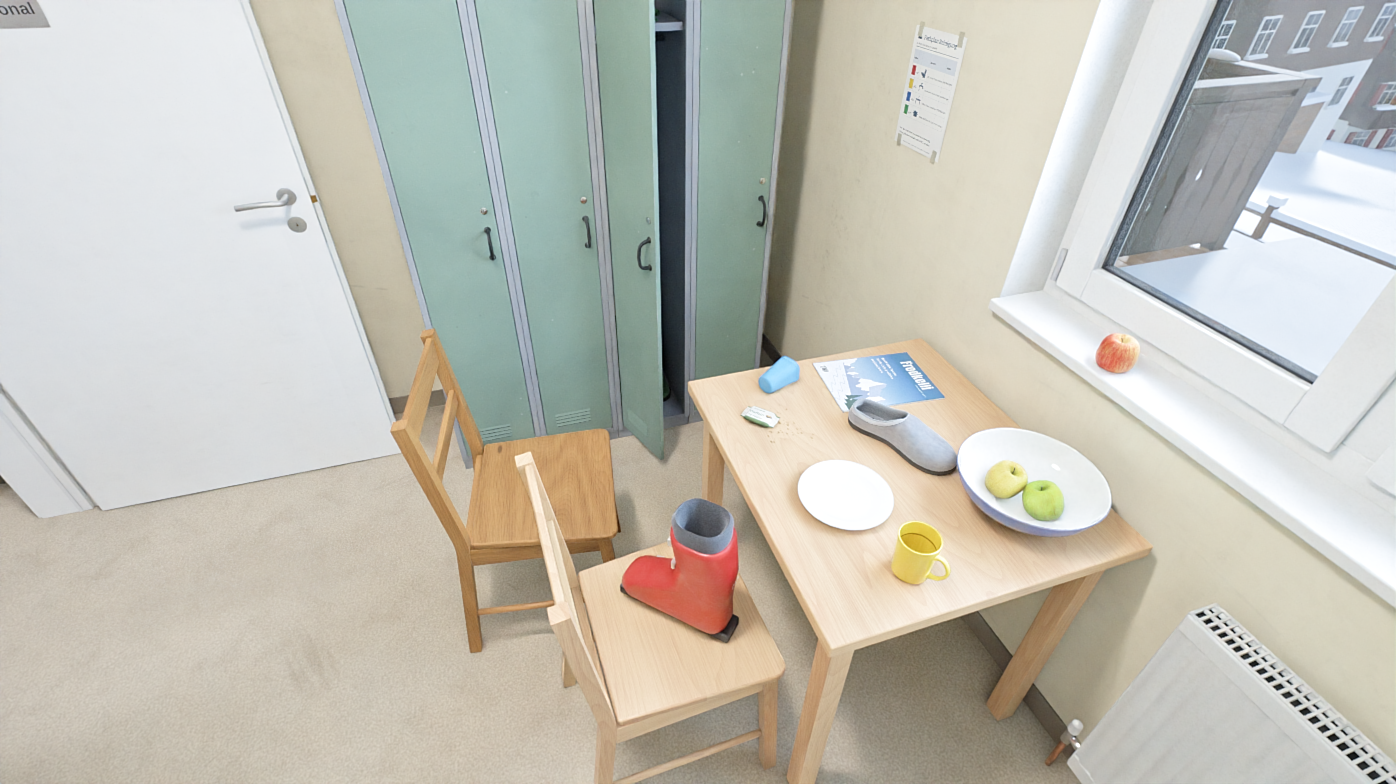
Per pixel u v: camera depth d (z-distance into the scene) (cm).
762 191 217.1
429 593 203.4
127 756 164.2
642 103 168.8
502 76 172.9
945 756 166.2
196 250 189.8
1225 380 123.1
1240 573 116.1
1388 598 93.6
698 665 136.8
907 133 182.1
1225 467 112.4
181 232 185.9
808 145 237.8
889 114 188.7
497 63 170.8
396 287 243.1
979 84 153.8
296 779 160.4
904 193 188.7
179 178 178.2
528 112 180.1
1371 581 95.2
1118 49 129.0
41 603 199.2
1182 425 121.1
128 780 159.8
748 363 259.8
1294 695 104.8
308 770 162.1
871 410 157.4
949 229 173.1
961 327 175.6
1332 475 111.0
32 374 195.3
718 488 186.4
